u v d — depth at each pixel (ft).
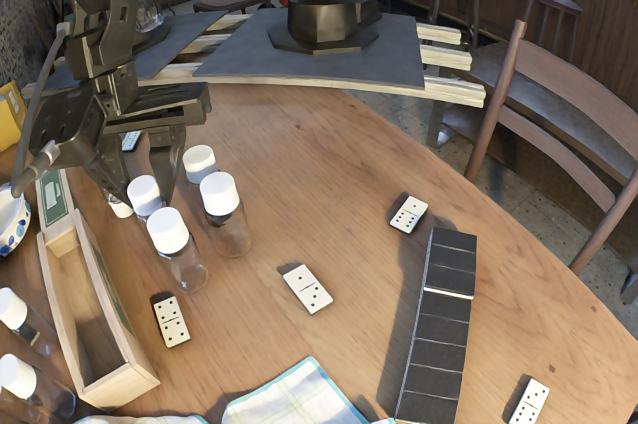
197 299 1.128
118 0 0.665
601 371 0.871
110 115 0.801
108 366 0.939
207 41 2.317
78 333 0.997
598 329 0.975
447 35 2.418
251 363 0.991
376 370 0.971
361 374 0.965
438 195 1.405
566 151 1.966
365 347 1.019
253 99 1.894
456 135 5.720
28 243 1.279
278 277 1.181
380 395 0.921
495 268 1.175
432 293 1.066
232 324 1.073
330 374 0.968
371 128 1.695
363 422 0.868
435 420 0.814
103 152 0.946
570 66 1.712
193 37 2.325
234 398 0.920
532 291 1.104
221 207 1.055
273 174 1.497
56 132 0.577
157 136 0.910
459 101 1.845
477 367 0.952
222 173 1.077
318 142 1.629
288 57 1.974
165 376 0.953
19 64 3.816
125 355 0.827
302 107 1.824
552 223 4.457
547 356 0.944
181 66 2.042
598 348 0.928
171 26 2.580
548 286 1.111
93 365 0.936
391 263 1.207
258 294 1.141
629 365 0.858
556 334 0.989
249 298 1.132
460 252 1.127
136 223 1.342
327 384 0.944
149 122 0.887
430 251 1.135
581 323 1.001
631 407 0.753
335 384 0.948
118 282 1.164
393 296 1.126
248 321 1.080
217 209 1.059
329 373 0.970
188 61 2.306
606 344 0.932
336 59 1.942
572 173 1.964
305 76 1.818
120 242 1.281
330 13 1.927
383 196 1.405
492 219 1.320
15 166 0.473
